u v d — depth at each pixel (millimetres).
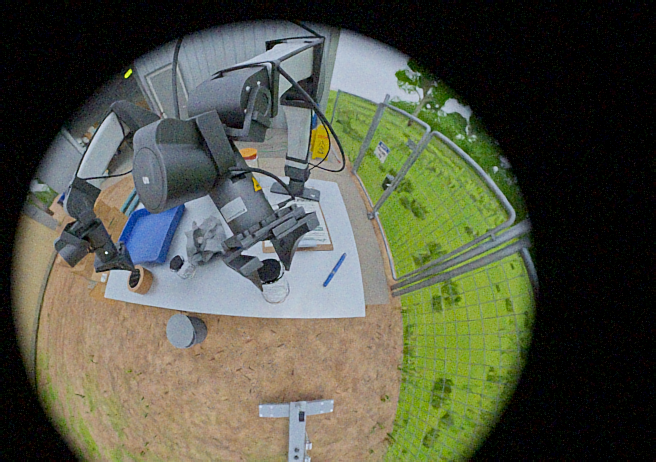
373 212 1505
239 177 128
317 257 424
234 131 82
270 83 61
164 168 55
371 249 1400
